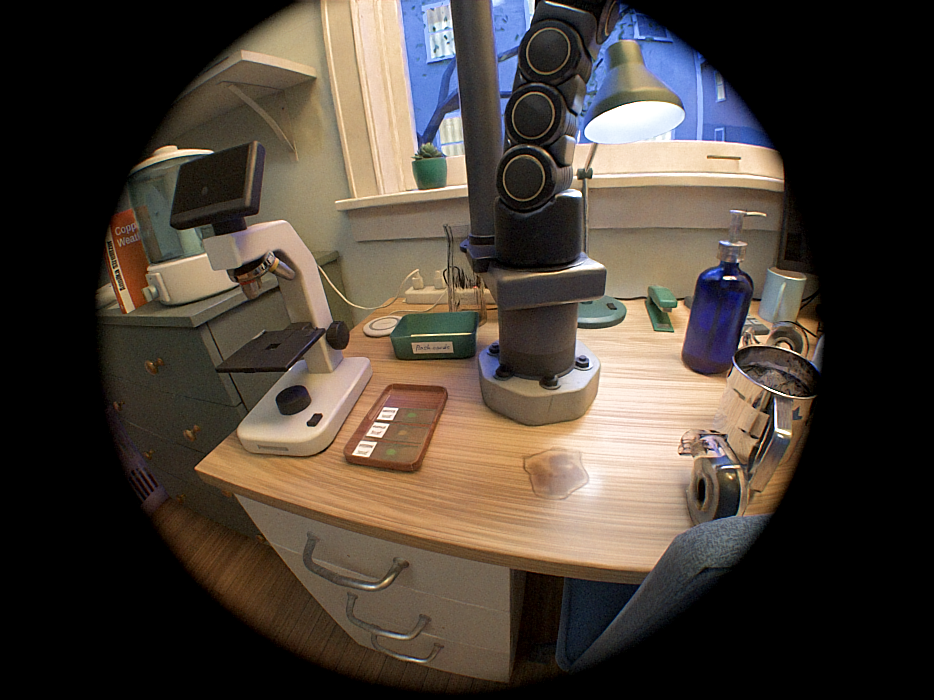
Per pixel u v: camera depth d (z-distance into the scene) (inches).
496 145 15.20
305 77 25.87
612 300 25.62
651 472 11.92
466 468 13.29
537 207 12.11
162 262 20.97
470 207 16.96
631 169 27.31
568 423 15.00
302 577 19.72
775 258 23.57
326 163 30.40
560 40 9.37
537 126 10.97
